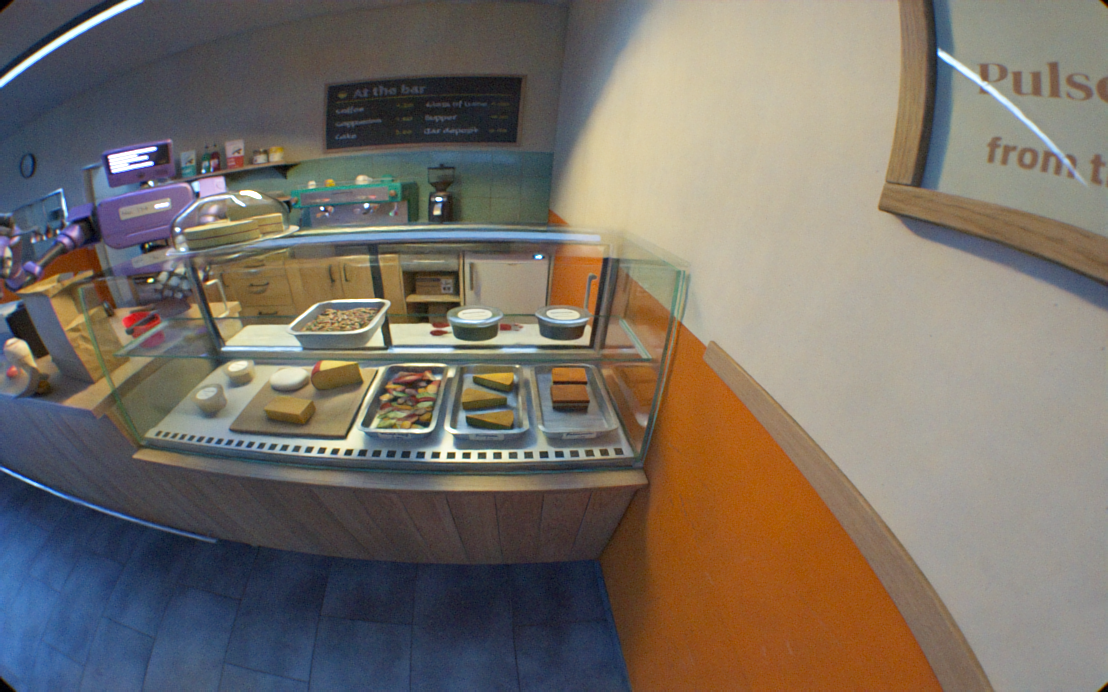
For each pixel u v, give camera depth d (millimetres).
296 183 2176
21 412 474
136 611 513
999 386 143
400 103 1935
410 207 2219
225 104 1651
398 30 1573
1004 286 138
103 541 711
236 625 644
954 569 132
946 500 163
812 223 311
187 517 806
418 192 2373
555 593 997
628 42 718
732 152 422
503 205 2509
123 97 1266
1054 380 105
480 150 2247
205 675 409
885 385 239
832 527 264
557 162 2140
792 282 352
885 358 240
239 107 1701
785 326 367
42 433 533
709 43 389
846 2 147
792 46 246
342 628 757
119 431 549
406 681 617
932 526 166
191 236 527
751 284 425
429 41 1670
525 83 1945
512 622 877
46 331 458
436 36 1651
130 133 1516
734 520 424
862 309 264
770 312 392
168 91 1407
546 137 2234
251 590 797
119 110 1331
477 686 635
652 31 565
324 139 2000
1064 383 98
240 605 725
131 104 1345
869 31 151
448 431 765
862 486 244
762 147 360
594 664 734
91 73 829
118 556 687
